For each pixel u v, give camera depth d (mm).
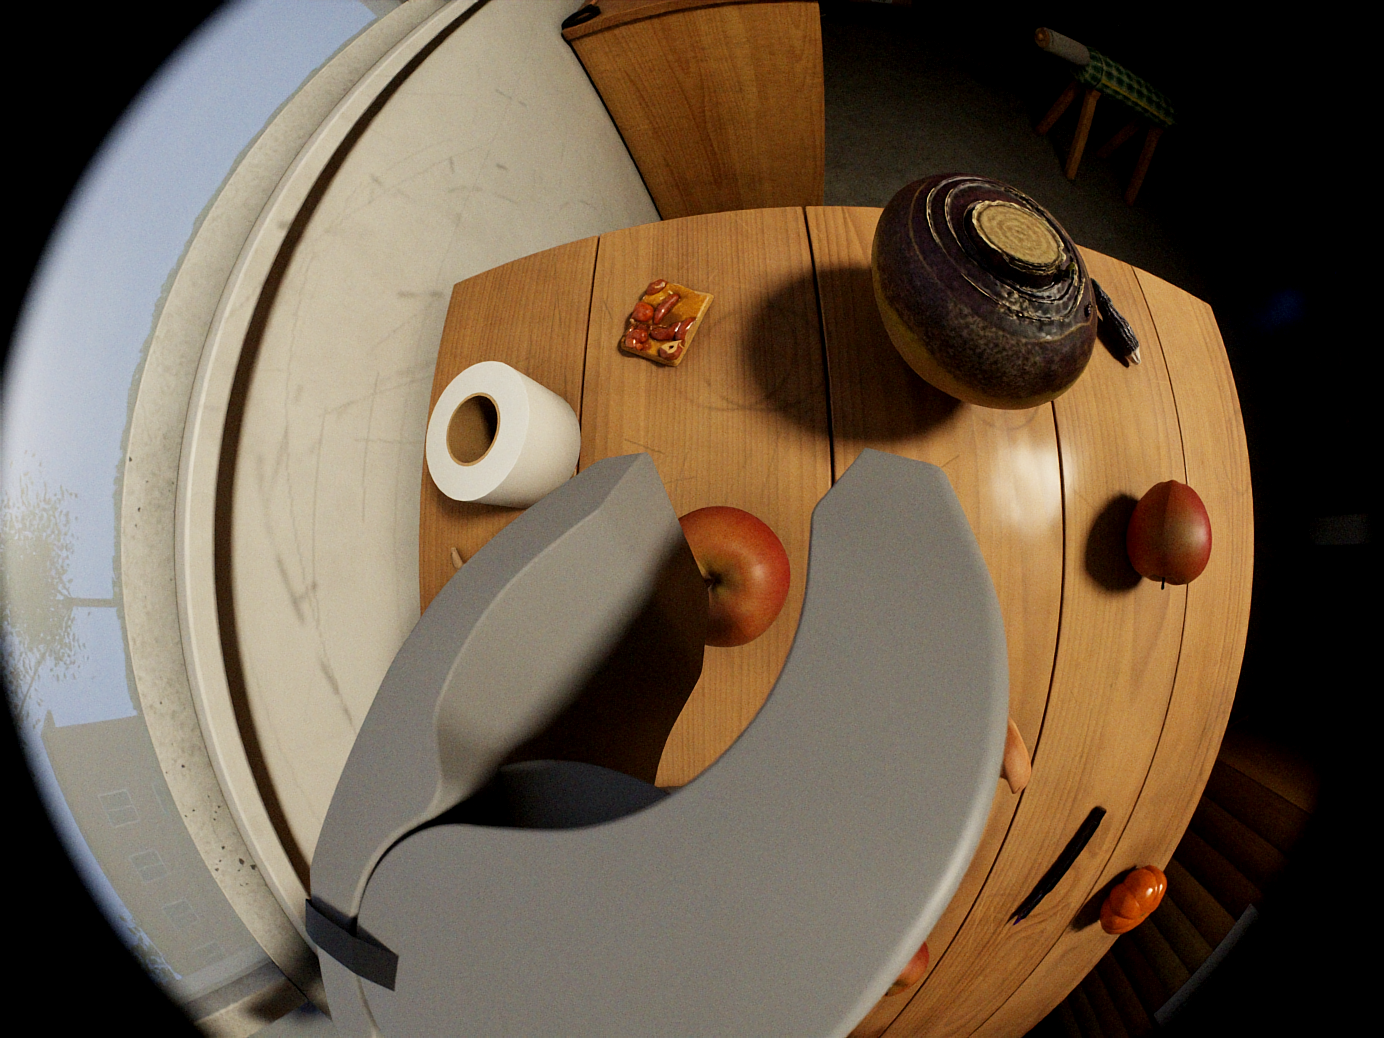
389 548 286
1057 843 158
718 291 240
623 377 254
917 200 114
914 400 209
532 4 236
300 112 102
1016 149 767
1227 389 114
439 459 218
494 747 52
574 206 532
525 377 215
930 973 169
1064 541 181
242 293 111
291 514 194
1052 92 613
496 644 57
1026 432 189
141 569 90
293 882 107
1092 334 99
